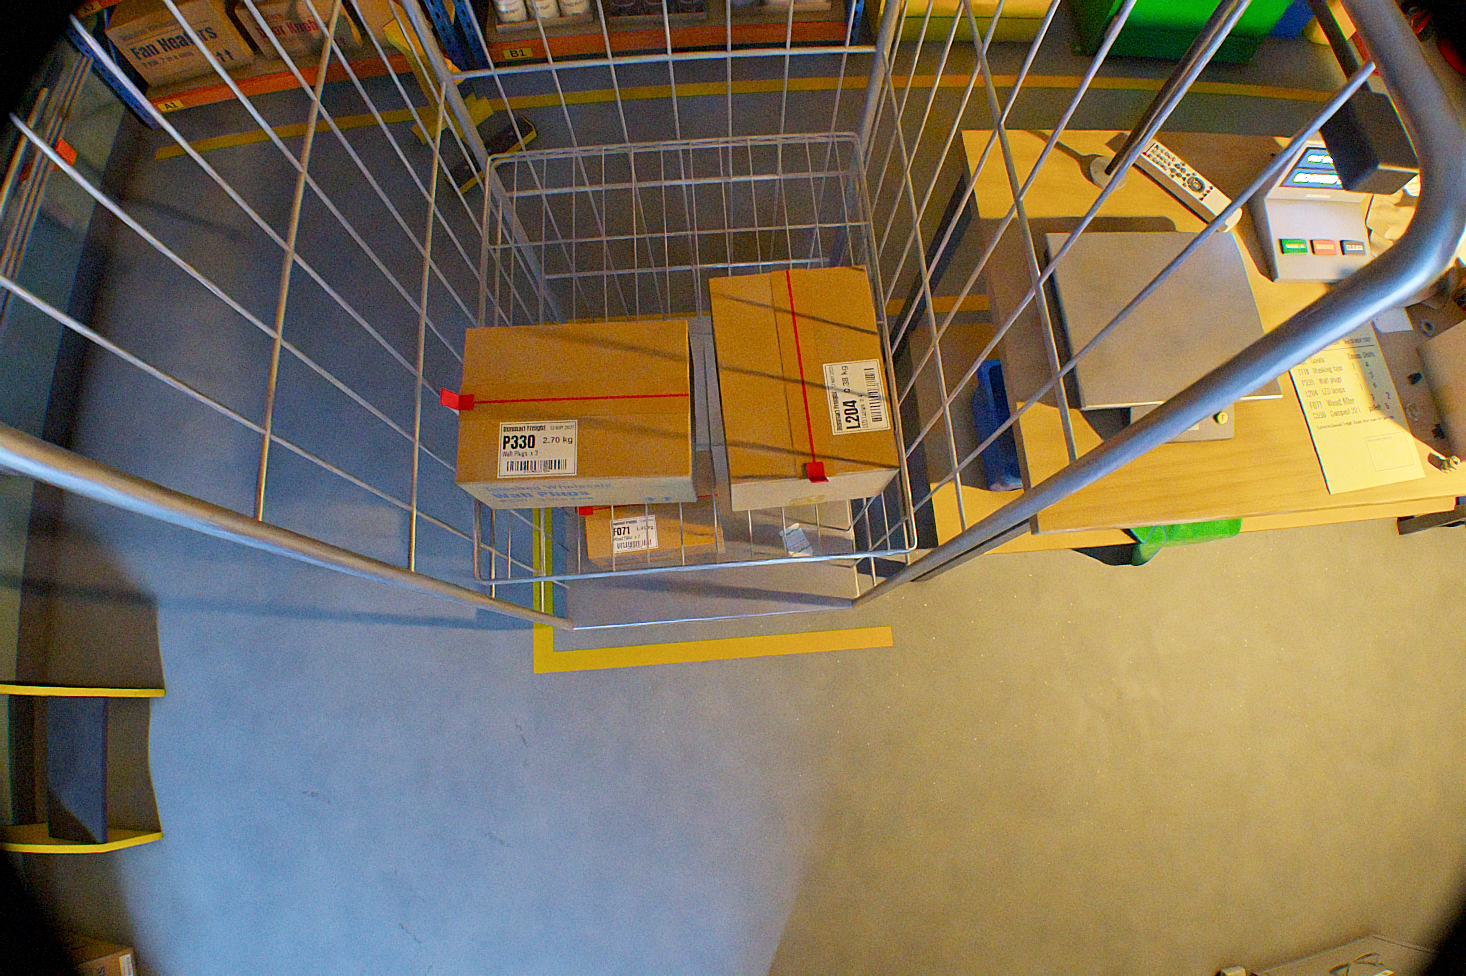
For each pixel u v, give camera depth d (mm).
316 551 631
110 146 2078
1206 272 1096
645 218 2141
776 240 2129
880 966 1644
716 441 1794
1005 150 661
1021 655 1836
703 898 1679
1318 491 1062
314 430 1958
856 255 2120
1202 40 894
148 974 1575
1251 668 1833
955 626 1852
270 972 1600
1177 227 1176
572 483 921
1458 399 1055
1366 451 1077
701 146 1227
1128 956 1649
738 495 955
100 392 1979
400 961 1622
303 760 1737
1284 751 1777
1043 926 1669
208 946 1607
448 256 2100
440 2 1979
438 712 1776
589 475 905
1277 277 1140
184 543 1870
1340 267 1145
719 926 1663
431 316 2050
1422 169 238
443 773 1739
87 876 1631
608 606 1687
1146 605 1873
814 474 907
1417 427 1094
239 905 1639
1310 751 1777
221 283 2073
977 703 1804
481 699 1787
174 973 1582
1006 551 1682
